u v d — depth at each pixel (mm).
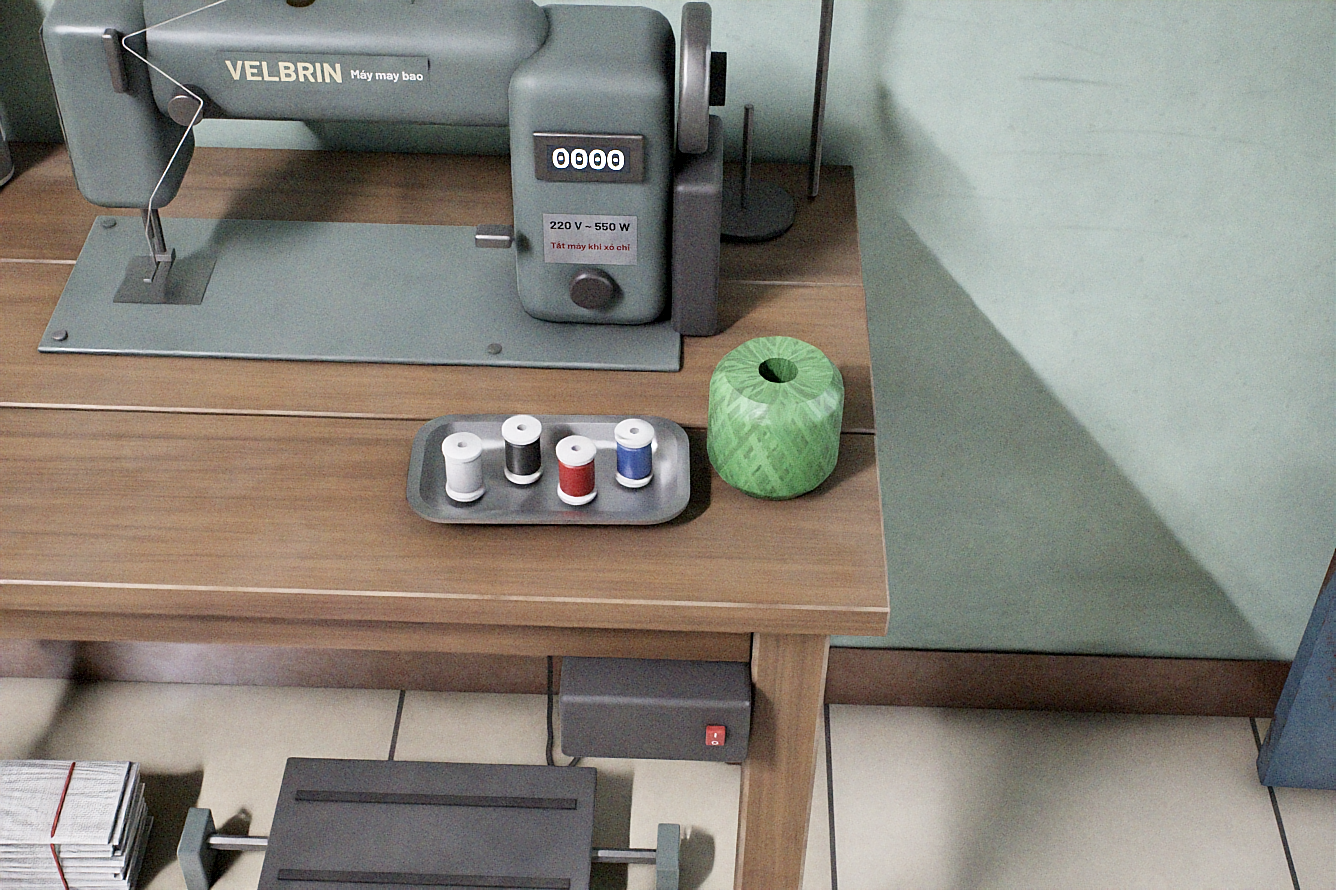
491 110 1319
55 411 1366
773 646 1311
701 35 1290
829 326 1455
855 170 1646
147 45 1294
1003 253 1703
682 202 1352
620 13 1340
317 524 1282
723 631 1319
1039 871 1974
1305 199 1653
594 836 1999
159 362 1409
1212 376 1796
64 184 1588
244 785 2043
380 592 1235
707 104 1296
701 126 1306
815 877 1964
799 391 1257
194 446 1340
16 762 1923
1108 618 2036
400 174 1607
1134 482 1895
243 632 1335
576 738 1345
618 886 1952
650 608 1236
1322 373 1789
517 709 2130
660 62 1301
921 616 2042
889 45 1560
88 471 1318
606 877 1960
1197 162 1630
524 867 1884
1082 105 1594
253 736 2095
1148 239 1688
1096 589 2005
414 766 1978
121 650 2114
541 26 1310
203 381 1393
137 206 1375
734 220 1551
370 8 1300
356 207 1569
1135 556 1968
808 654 1315
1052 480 1896
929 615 2041
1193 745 2106
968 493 1913
